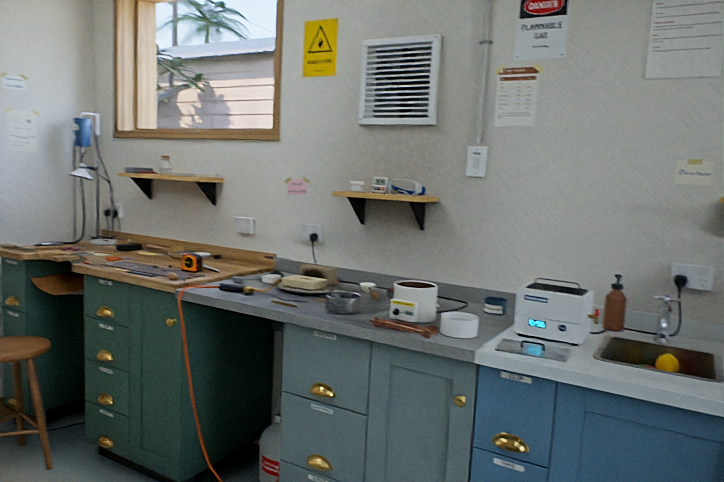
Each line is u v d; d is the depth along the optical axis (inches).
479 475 65.02
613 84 75.46
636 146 74.68
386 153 93.29
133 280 90.71
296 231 103.87
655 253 74.57
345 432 73.98
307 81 99.99
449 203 88.47
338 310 75.48
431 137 89.09
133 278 90.67
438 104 88.06
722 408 51.13
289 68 101.71
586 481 59.35
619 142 75.66
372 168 94.84
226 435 99.66
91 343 99.99
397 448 70.58
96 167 126.47
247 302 79.92
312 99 99.76
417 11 88.56
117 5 122.66
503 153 83.59
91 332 99.74
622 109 75.16
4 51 112.51
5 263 112.01
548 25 78.90
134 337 93.94
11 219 117.05
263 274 102.06
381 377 70.55
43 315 112.83
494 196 84.79
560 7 77.92
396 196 85.89
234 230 110.12
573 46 77.57
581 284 79.56
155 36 131.68
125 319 94.73
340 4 95.38
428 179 89.92
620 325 73.99
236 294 84.66
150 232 123.88
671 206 73.20
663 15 71.85
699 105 70.76
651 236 74.65
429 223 90.44
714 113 70.04
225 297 82.32
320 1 97.31
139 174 114.65
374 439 71.81
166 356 90.80
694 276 71.65
